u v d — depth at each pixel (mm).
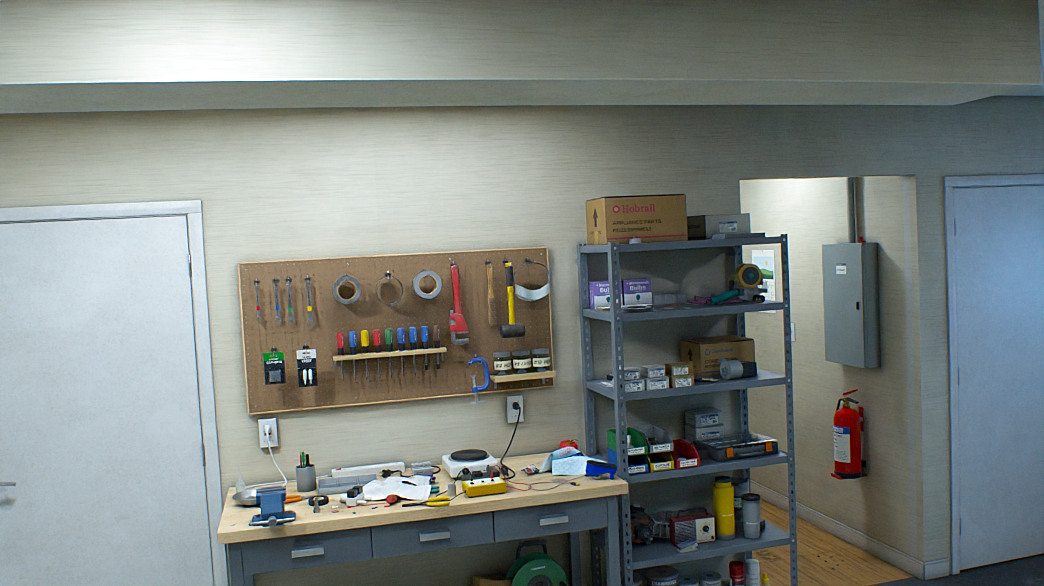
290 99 2085
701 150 4009
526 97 2236
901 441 4542
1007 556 4561
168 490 3461
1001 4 2333
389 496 3149
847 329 4774
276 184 3528
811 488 5394
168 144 3415
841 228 4943
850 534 5001
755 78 2145
